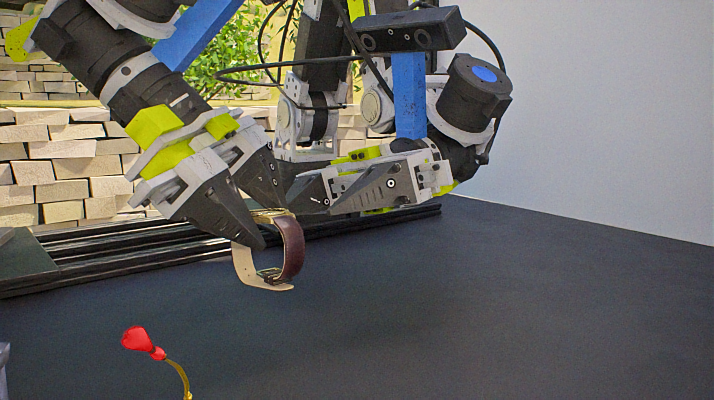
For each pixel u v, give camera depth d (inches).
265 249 28.82
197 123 15.85
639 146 32.12
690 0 29.25
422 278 24.49
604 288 23.41
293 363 16.93
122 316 20.43
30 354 17.61
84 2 15.59
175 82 16.22
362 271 25.40
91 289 23.15
